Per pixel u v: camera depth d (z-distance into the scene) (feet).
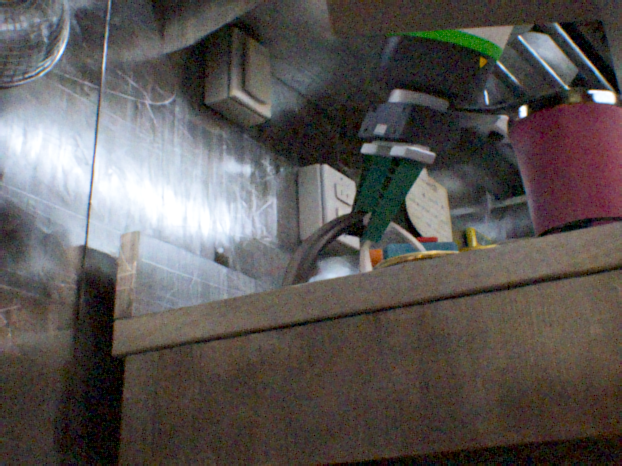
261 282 3.410
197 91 3.735
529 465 2.389
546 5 1.576
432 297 2.371
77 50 3.222
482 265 2.344
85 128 3.125
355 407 2.344
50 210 2.874
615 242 2.211
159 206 3.306
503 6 1.575
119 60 3.393
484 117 3.201
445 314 2.343
